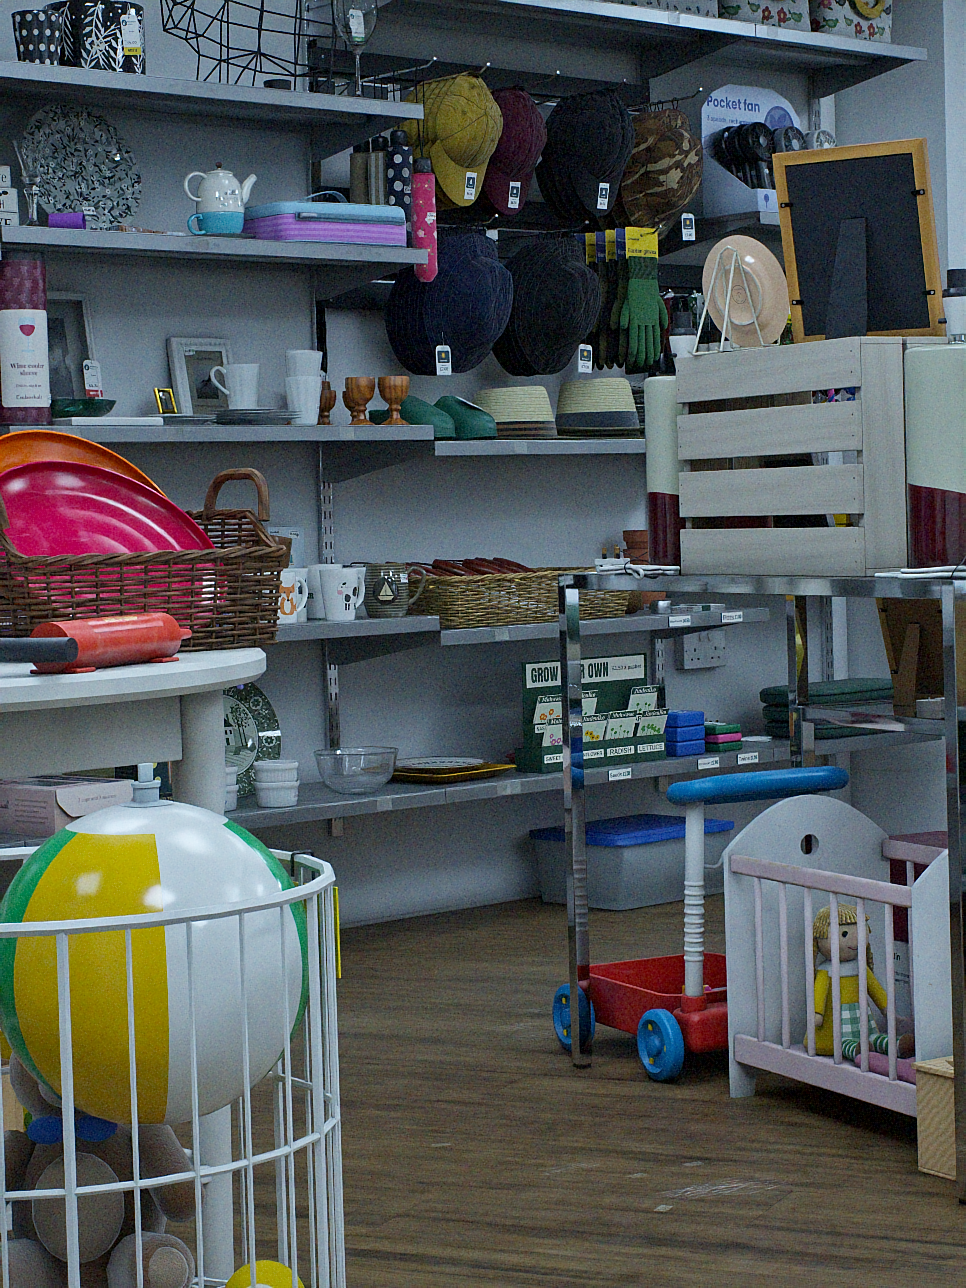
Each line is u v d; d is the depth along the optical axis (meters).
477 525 6.034
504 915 5.890
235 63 5.563
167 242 5.011
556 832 6.013
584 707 5.845
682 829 5.999
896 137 6.757
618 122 5.859
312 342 5.707
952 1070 3.505
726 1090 4.082
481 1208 3.440
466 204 5.667
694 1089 4.096
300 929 1.992
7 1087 2.588
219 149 5.539
